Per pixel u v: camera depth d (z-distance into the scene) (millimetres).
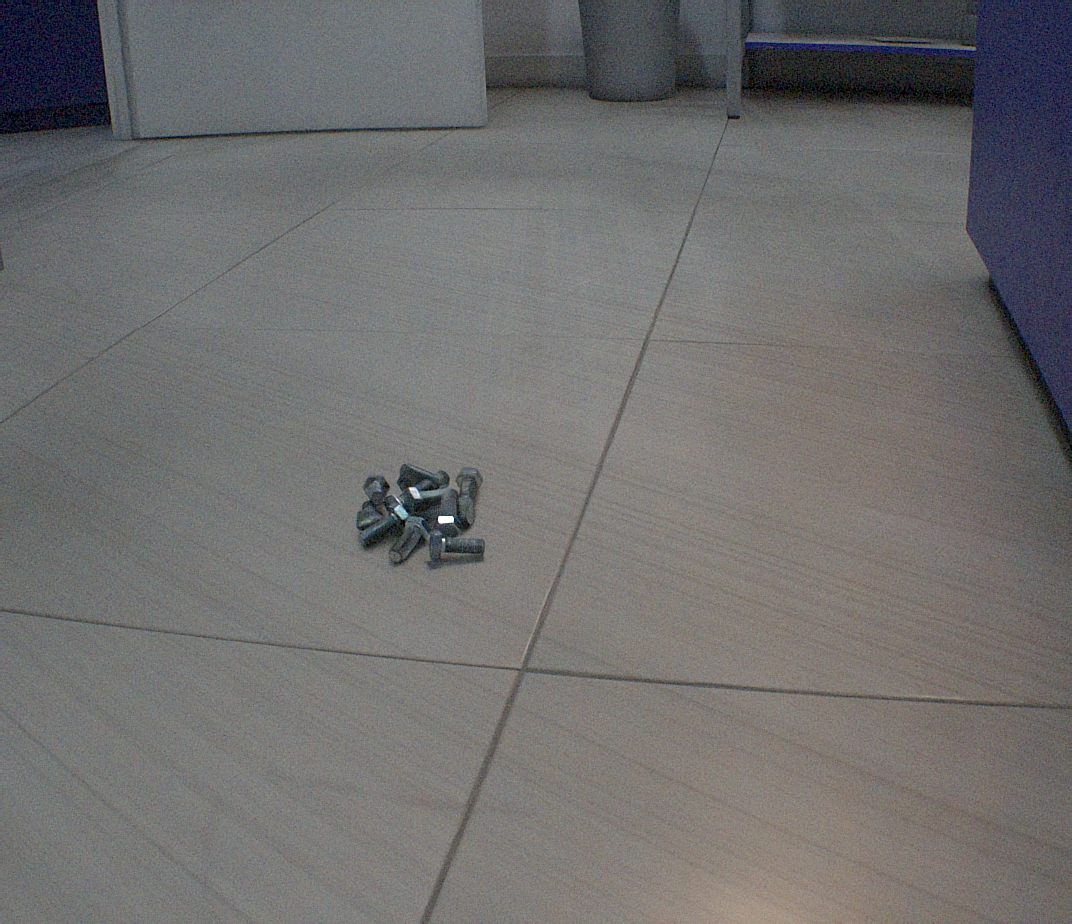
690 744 628
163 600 789
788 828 562
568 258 1536
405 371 1173
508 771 615
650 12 2787
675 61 2918
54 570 832
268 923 517
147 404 1127
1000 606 731
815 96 2953
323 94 2622
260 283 1504
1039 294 955
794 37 2869
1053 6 873
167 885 540
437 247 1621
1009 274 1095
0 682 700
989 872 520
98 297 1496
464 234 1682
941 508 858
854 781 590
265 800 598
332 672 704
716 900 521
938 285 1378
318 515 896
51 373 1229
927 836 547
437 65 2527
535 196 1895
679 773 606
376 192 1990
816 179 1962
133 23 2654
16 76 3103
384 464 974
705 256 1521
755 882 529
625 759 619
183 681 699
